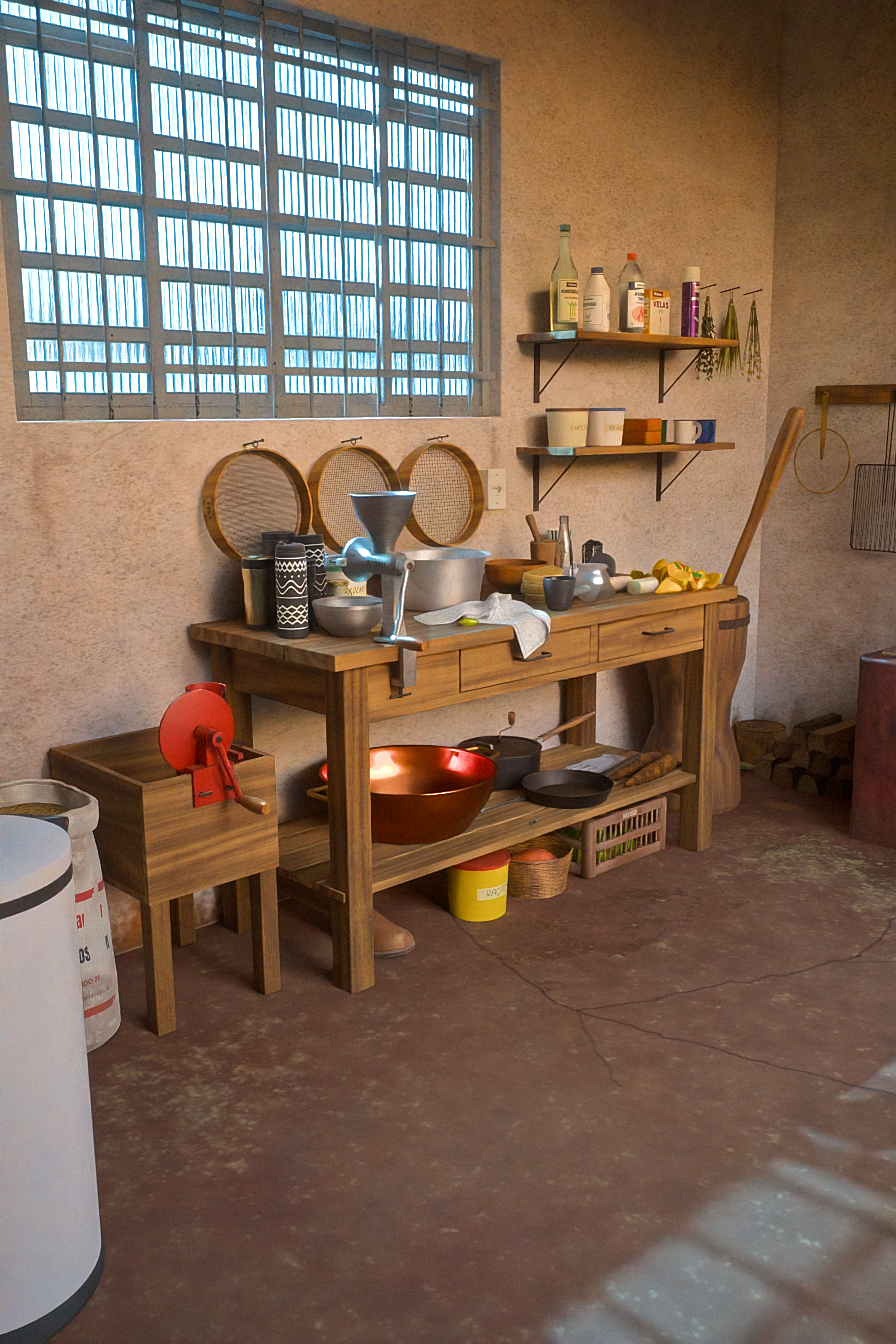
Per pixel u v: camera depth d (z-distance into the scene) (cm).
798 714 470.3
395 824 299.6
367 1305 181.8
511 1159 217.4
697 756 363.4
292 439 315.7
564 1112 231.9
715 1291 184.0
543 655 303.1
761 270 445.9
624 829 373.3
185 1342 174.7
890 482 429.8
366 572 275.8
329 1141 223.3
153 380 287.9
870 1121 227.9
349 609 275.9
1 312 260.1
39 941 169.6
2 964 165.2
